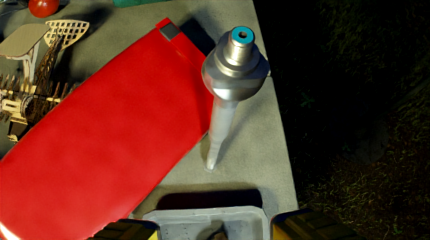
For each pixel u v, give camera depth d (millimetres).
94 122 323
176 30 393
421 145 1342
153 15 494
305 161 1271
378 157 1307
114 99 339
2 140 390
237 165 420
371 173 1282
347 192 1231
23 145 282
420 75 1522
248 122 443
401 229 1199
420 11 1719
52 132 299
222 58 146
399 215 1222
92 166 310
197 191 402
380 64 1491
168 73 375
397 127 1381
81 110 319
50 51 413
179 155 359
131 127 340
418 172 1308
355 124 1335
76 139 310
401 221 1213
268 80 471
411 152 1334
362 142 1323
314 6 1590
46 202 278
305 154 1282
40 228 267
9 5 481
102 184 310
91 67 449
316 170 1262
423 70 1540
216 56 147
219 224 387
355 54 1504
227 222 389
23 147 281
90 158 311
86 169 307
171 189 399
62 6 487
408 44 1561
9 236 250
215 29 495
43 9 436
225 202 400
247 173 417
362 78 1455
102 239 93
